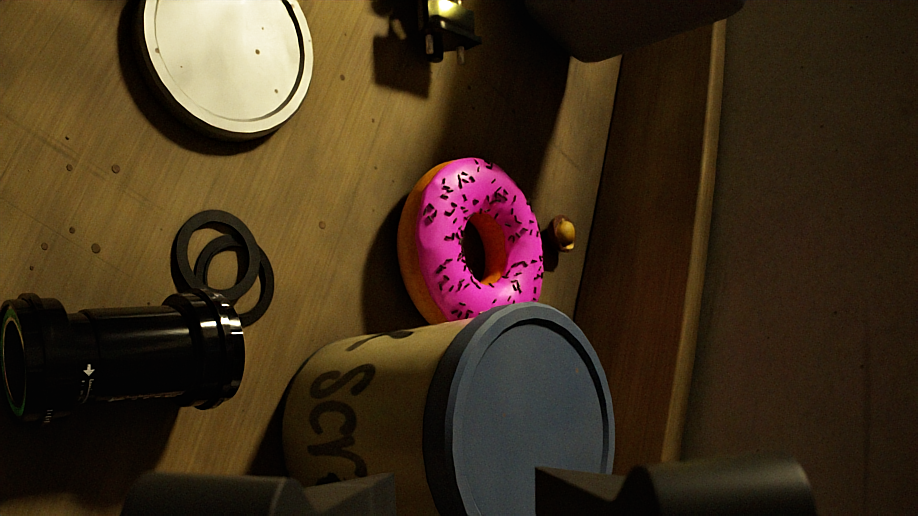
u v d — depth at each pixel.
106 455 0.308
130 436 0.317
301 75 0.399
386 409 0.315
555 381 0.334
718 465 0.091
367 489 0.136
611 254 0.552
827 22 0.543
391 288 0.435
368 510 0.136
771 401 0.438
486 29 0.529
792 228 0.485
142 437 0.321
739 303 0.487
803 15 0.563
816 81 0.526
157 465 0.324
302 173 0.403
